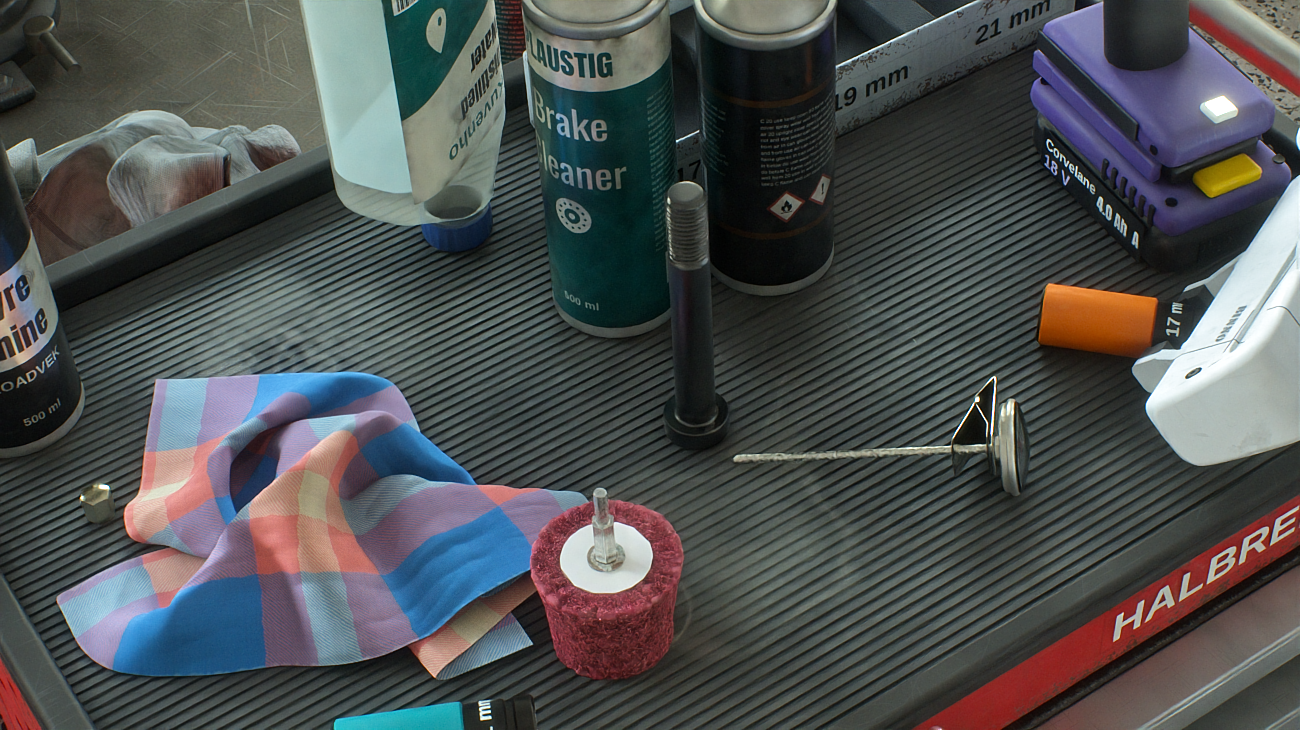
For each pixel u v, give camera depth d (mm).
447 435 1104
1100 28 1166
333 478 1038
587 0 1005
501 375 1131
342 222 1217
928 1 1307
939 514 1054
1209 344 1022
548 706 990
